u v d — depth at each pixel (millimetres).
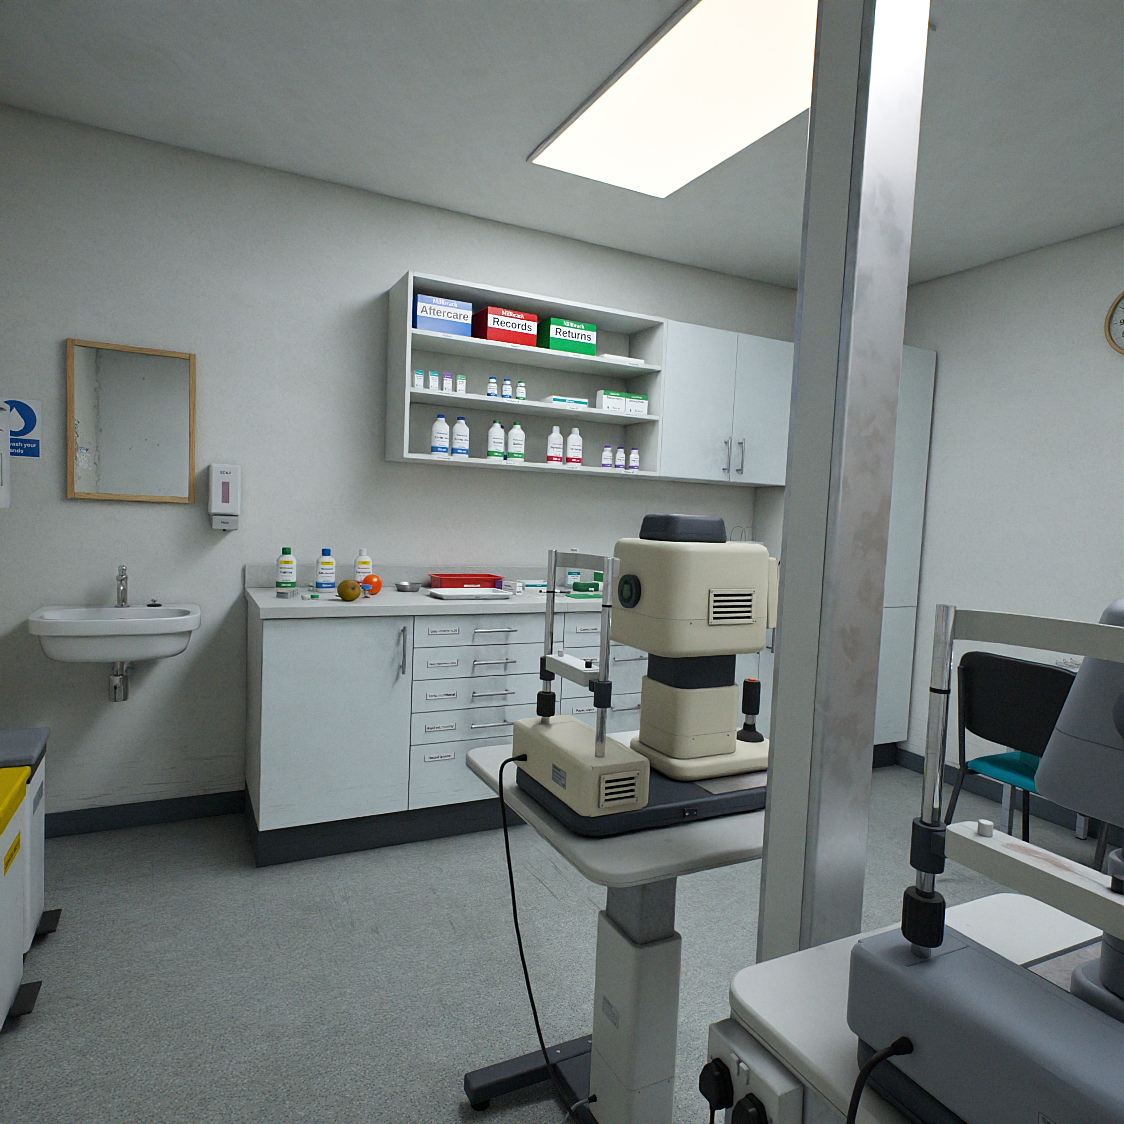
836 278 968
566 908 2389
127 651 2471
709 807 1256
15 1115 1523
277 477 2984
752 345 3611
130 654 2478
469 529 3361
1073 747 691
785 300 4064
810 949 896
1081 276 3212
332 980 1982
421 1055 1726
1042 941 939
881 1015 660
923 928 666
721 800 1267
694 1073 1708
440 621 2725
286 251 2935
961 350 3693
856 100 944
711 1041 1090
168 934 2161
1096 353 3156
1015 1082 556
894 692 3841
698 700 1342
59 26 2081
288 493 3007
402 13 1952
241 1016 1832
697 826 1238
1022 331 3430
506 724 2828
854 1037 747
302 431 3012
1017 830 3186
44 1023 1785
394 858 2678
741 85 2177
